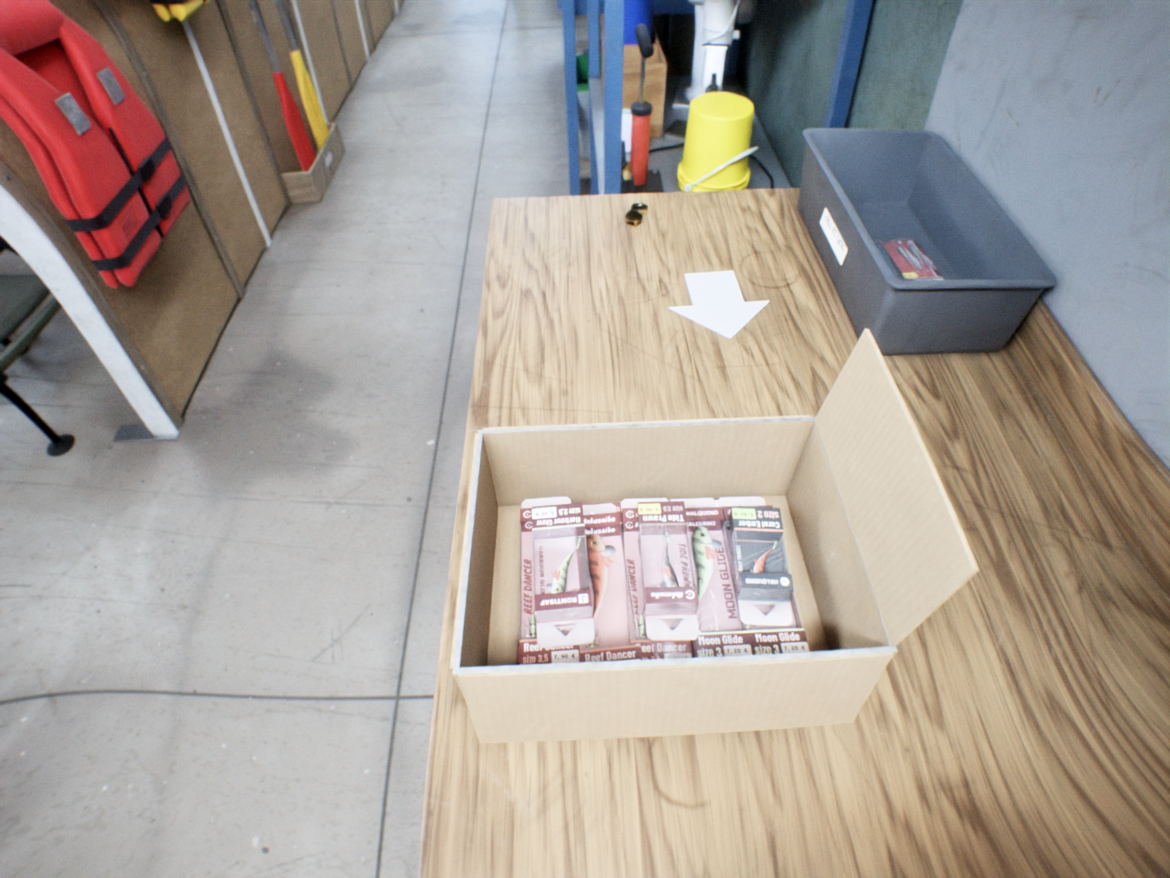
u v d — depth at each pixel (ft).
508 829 1.520
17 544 5.240
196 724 4.269
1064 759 1.570
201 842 3.788
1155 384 1.881
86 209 4.380
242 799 3.953
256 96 7.693
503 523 2.079
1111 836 1.481
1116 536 1.997
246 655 4.622
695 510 1.945
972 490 2.142
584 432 1.851
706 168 5.037
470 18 13.821
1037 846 1.456
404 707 4.382
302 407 6.250
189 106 6.207
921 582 1.312
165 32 5.785
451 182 9.039
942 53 3.003
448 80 11.460
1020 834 1.468
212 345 6.735
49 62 4.328
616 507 2.031
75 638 4.675
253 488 5.622
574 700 1.472
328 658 4.614
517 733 1.577
